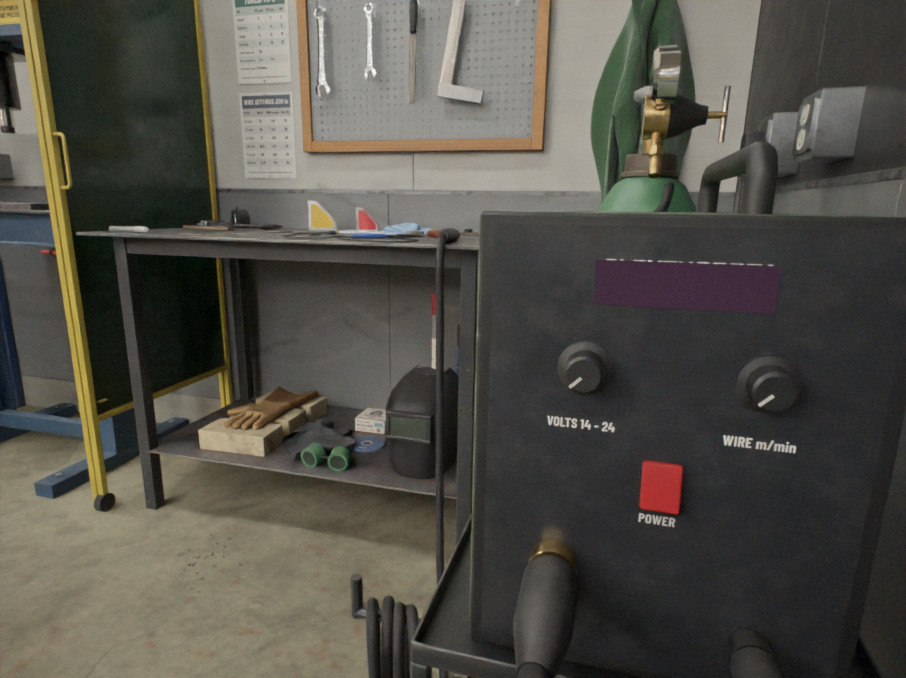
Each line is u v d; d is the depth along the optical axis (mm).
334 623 1351
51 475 1953
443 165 1956
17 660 1234
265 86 2067
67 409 2605
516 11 1766
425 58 1871
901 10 769
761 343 361
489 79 1832
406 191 2011
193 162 2080
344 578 1513
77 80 1621
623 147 1676
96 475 1792
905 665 633
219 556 1600
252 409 1894
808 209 1067
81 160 1651
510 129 1848
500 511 438
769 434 372
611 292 378
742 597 401
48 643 1282
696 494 393
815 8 1130
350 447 1793
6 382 2353
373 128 1970
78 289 1663
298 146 2084
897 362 343
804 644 397
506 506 435
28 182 2454
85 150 1661
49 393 2701
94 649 1265
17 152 2434
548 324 395
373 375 2213
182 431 1943
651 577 416
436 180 1974
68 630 1320
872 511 366
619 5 1708
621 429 397
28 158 2426
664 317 373
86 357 1706
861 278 338
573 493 418
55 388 2683
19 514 1803
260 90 2076
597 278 378
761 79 1530
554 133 1836
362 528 1748
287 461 1727
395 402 1598
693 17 1664
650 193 862
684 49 1659
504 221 388
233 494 1941
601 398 396
